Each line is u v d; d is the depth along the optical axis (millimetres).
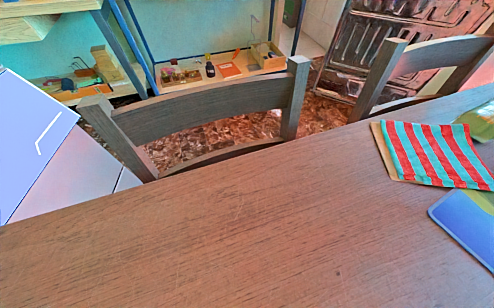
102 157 740
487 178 289
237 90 323
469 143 329
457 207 269
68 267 223
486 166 304
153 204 272
